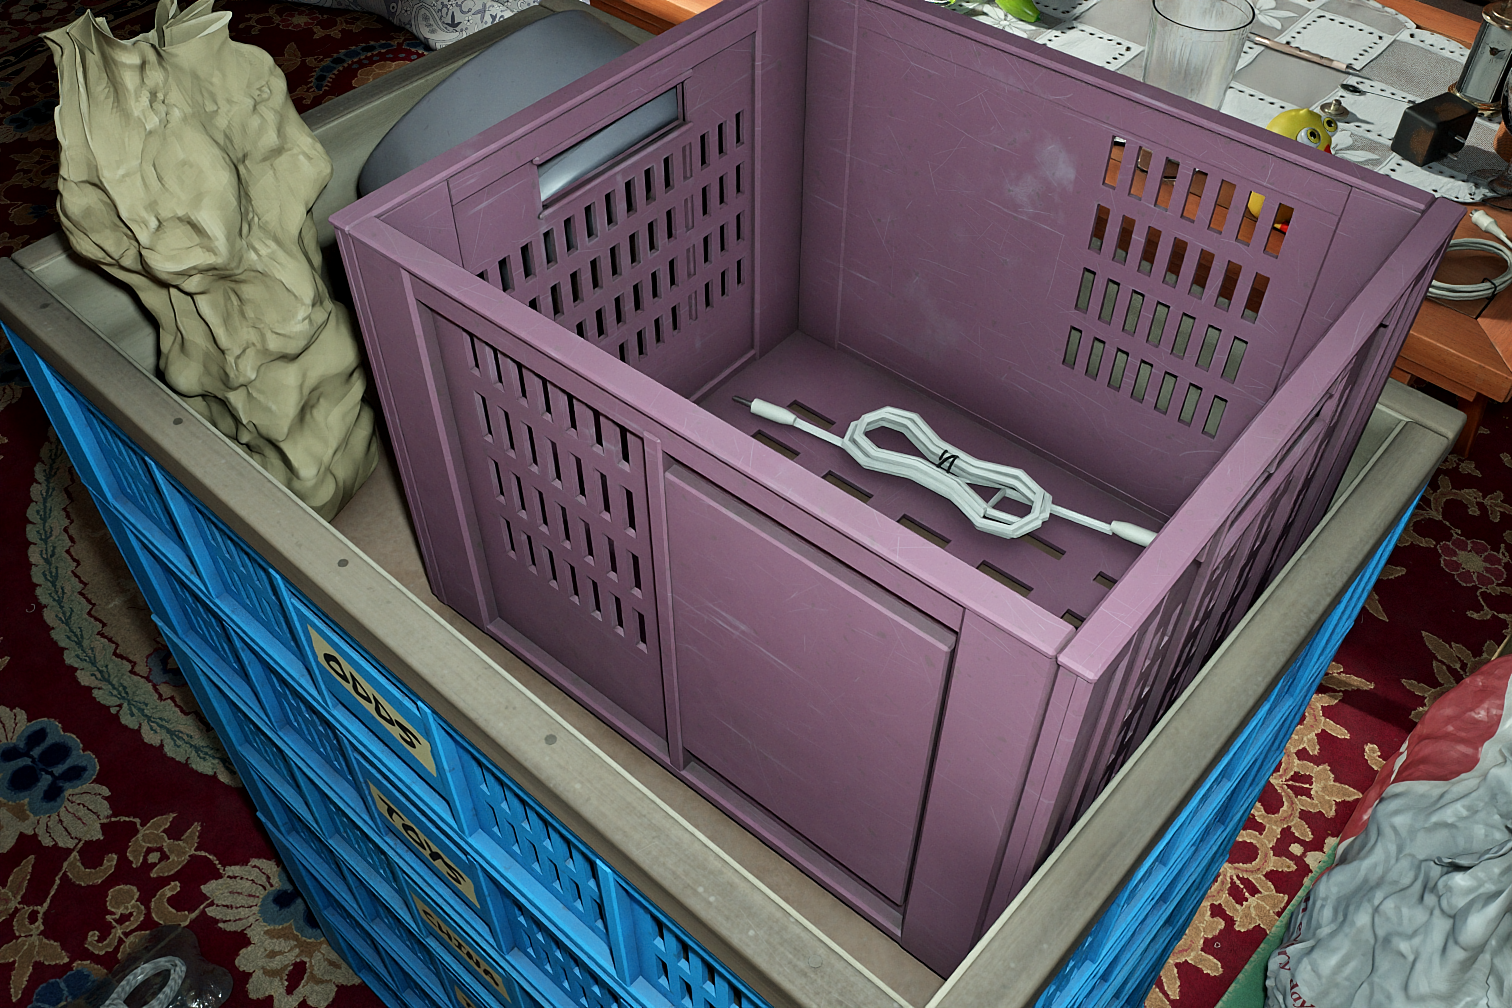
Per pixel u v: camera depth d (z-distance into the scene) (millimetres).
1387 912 688
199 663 831
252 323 609
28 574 1553
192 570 702
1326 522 544
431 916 776
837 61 660
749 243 723
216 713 897
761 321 766
